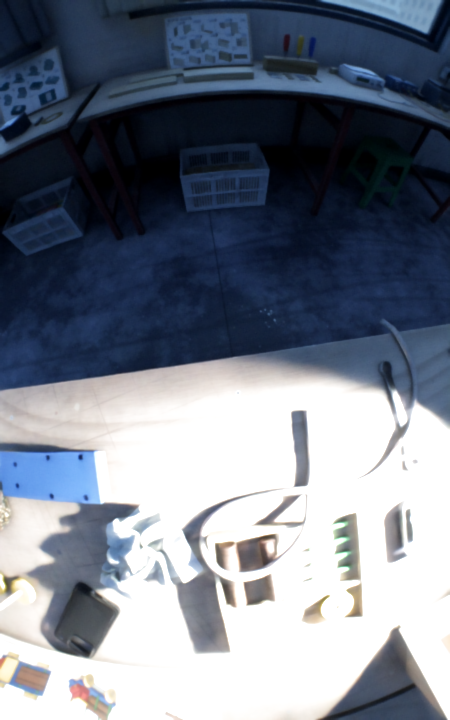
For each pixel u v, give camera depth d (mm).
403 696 141
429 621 184
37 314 1247
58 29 460
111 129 839
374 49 704
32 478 253
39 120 653
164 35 611
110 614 213
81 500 249
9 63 520
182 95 636
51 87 668
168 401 318
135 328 1210
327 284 1279
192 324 1213
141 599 202
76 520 267
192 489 285
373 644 196
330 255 1338
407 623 192
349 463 292
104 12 433
